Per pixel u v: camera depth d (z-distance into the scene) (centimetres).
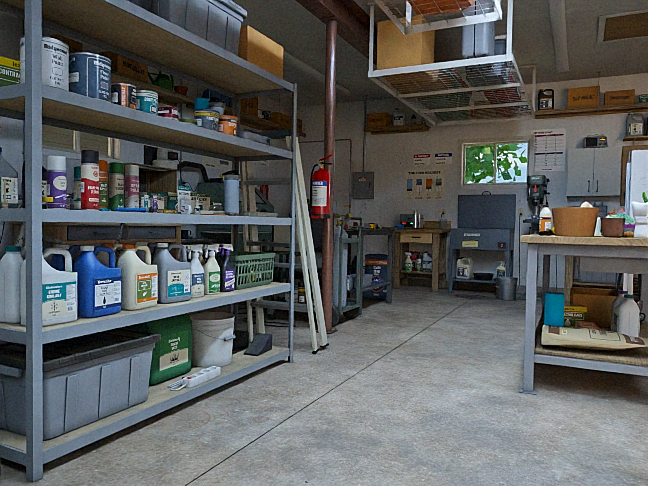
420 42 434.9
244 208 360.0
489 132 725.3
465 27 418.6
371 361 342.2
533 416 247.5
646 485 182.6
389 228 563.3
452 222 751.3
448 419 241.7
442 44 553.0
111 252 217.8
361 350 371.7
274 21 498.0
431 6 323.1
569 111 654.8
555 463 198.4
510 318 513.2
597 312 356.0
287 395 271.5
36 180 174.7
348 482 181.0
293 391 278.2
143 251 249.5
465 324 477.5
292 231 332.4
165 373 261.0
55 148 485.3
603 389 291.0
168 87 573.5
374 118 773.6
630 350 288.6
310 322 355.4
